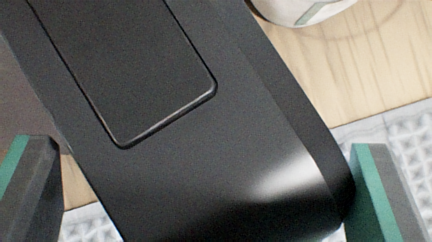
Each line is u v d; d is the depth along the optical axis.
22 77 0.327
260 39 0.165
